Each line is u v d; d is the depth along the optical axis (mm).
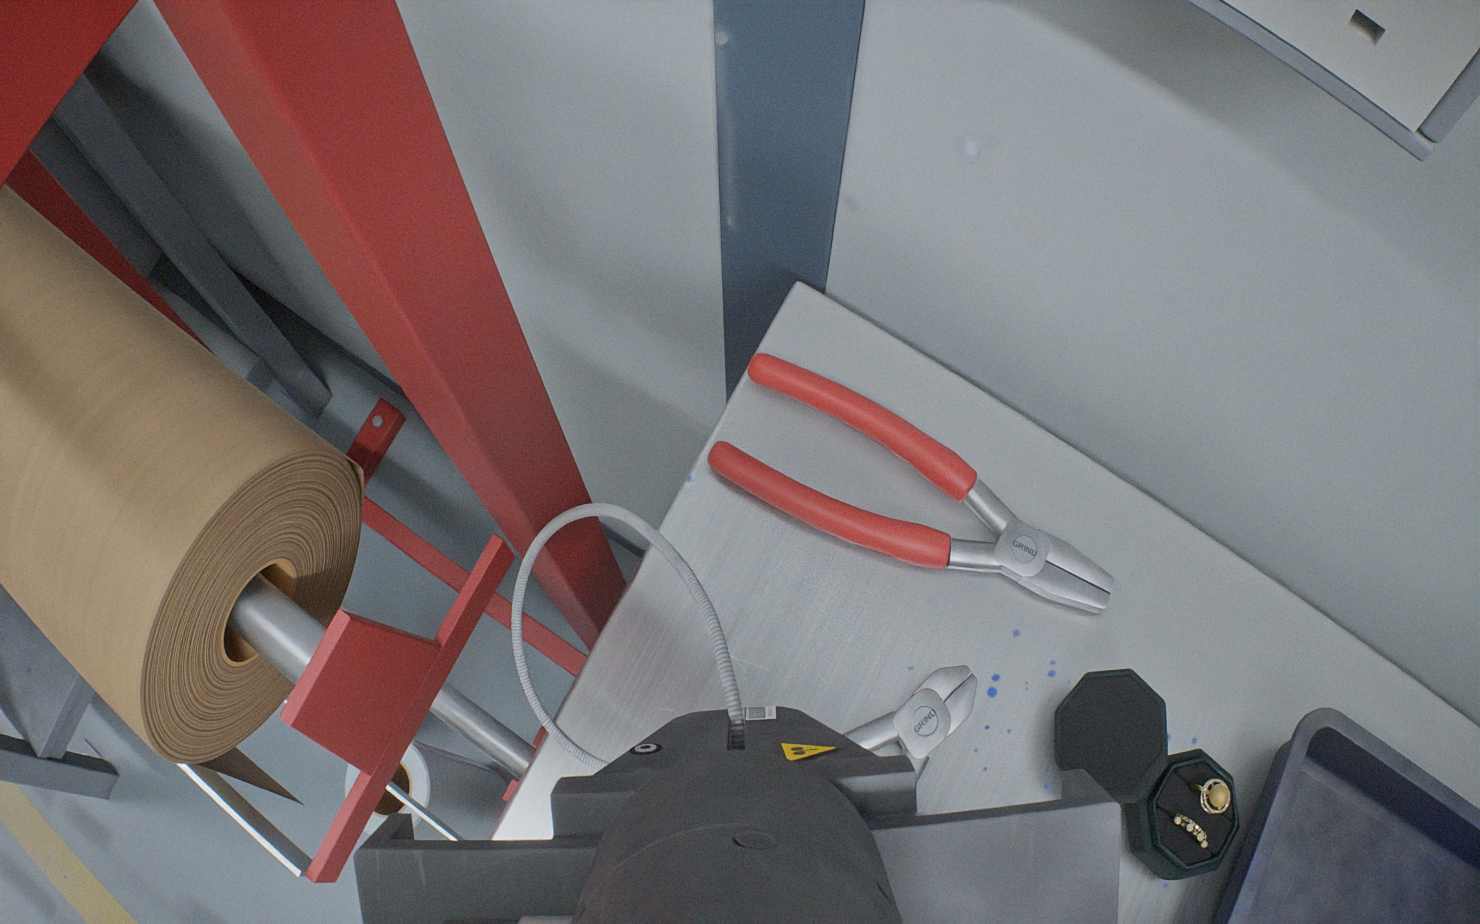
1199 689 386
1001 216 366
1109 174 314
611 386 810
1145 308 358
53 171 800
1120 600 398
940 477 400
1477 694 407
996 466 414
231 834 1221
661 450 876
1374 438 328
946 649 393
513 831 373
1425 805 345
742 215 470
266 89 147
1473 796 368
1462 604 364
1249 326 328
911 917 178
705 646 393
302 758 1253
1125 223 328
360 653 344
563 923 165
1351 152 243
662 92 427
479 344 259
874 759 199
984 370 464
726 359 623
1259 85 247
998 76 308
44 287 333
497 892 178
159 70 809
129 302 355
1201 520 452
